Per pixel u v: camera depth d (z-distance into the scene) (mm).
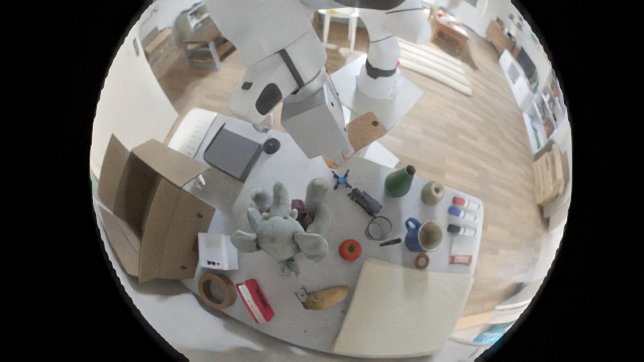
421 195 579
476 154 1571
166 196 294
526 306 342
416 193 602
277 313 433
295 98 230
